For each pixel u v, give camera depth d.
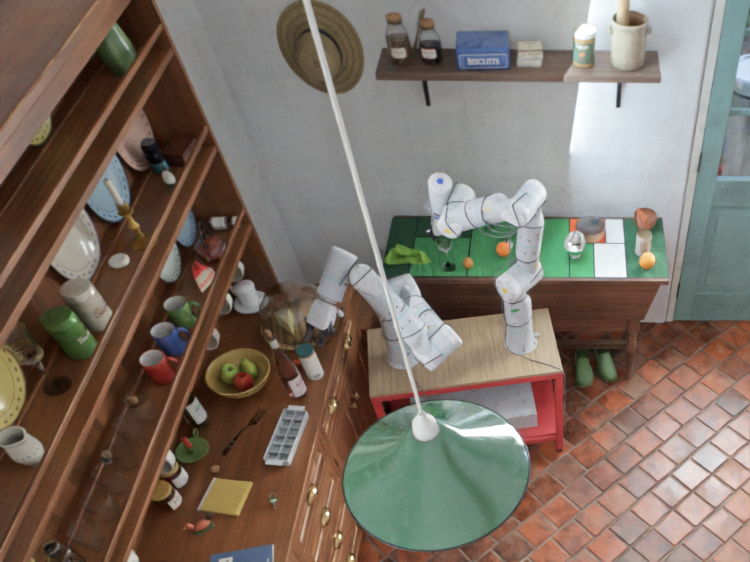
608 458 3.814
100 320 2.033
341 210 3.686
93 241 2.192
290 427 2.721
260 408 2.788
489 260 3.445
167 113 2.466
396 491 1.160
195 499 2.570
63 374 1.968
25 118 1.662
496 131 3.338
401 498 1.157
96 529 2.084
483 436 1.223
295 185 3.562
